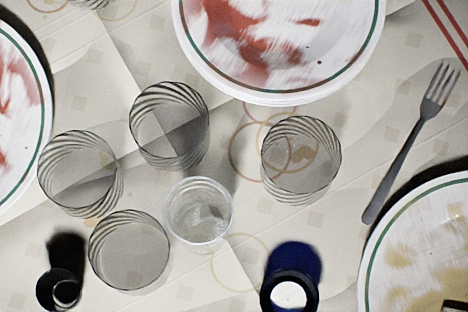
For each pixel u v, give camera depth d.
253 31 1.087
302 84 1.047
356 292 1.058
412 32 1.115
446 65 1.107
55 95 1.106
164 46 1.116
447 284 1.050
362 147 1.089
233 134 1.094
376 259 1.045
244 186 1.083
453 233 1.060
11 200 1.059
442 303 1.046
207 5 1.074
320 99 1.101
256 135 1.094
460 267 1.053
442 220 1.062
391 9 1.121
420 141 1.090
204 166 1.088
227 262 1.066
